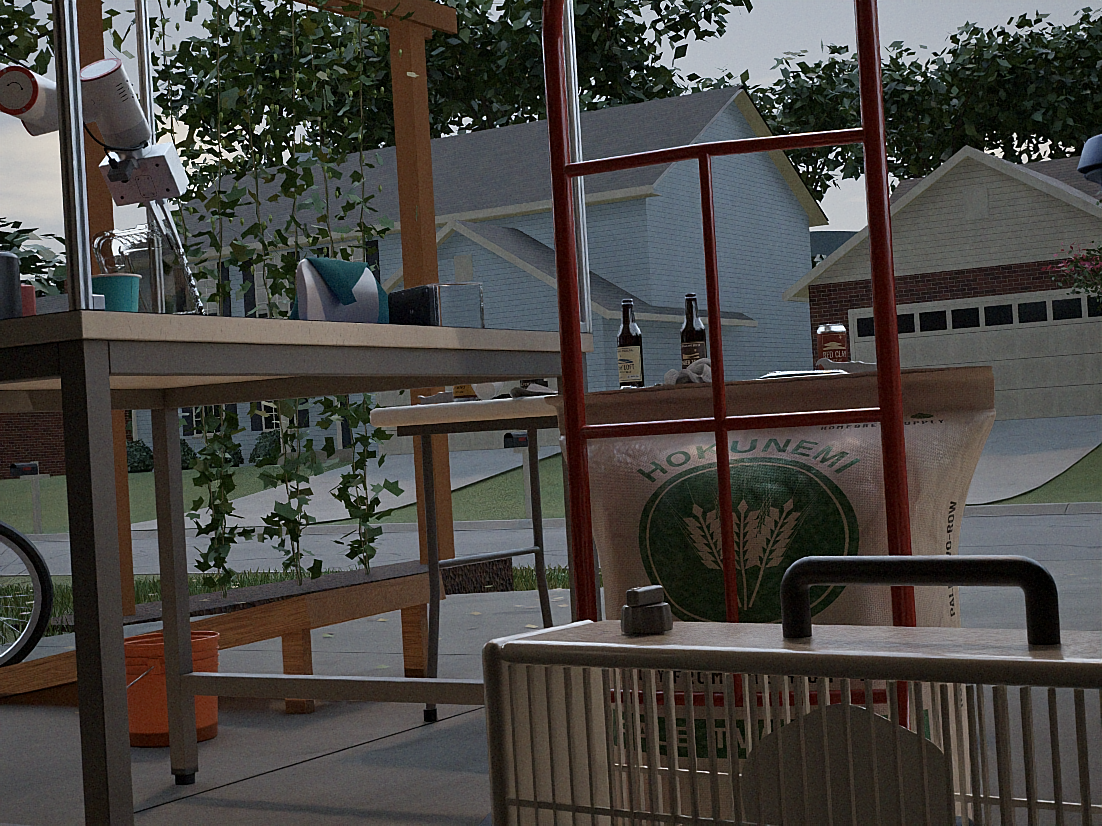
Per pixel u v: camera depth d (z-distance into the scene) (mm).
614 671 1067
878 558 894
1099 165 2507
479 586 9234
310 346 2268
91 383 1923
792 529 1858
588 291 2918
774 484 1880
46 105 2741
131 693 3833
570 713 960
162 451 3371
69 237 1911
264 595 7946
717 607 1874
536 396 3752
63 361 1931
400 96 9421
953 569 865
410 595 4520
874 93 1796
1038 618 838
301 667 4178
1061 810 788
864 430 1883
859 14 1801
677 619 1893
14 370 1972
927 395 1919
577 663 955
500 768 992
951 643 862
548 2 1912
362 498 8872
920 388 1921
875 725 934
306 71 8843
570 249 1927
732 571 1830
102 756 1910
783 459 1900
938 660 822
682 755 1892
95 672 1914
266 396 3232
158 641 4031
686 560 1878
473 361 2610
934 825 918
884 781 929
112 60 2829
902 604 1786
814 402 1967
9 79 2705
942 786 918
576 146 2911
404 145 9412
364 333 2356
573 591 2893
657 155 1866
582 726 1053
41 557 5088
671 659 915
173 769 3370
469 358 2600
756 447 1922
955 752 1889
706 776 1027
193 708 3385
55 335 1923
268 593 8047
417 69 9424
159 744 3817
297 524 8411
